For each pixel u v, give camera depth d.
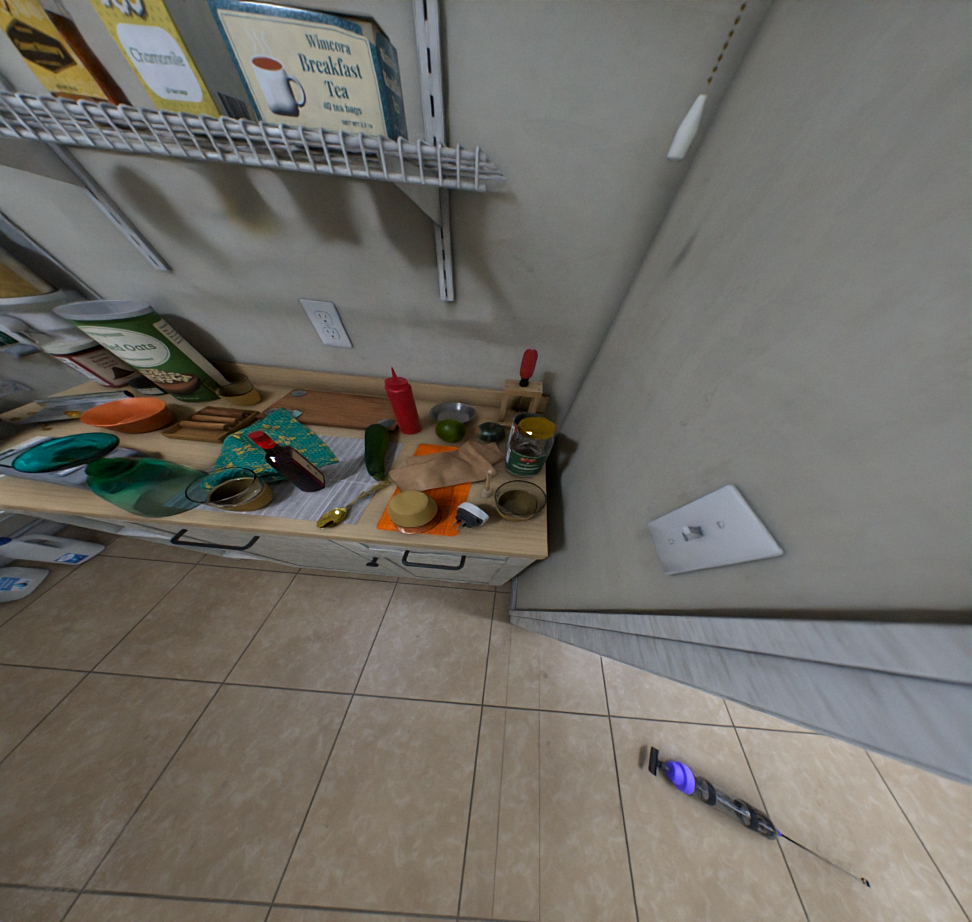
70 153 0.371
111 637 0.943
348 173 0.230
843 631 0.116
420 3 0.255
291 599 1.078
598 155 0.335
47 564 1.097
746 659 0.160
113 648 0.924
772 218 0.205
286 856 0.662
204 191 0.396
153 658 0.912
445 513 0.476
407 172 0.275
